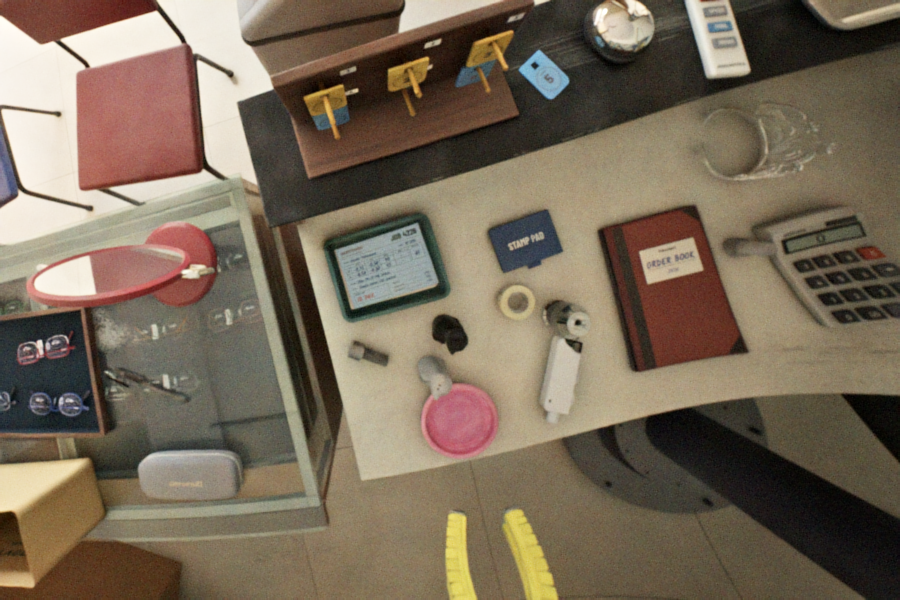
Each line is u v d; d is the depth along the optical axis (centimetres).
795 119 59.7
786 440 104.3
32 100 200.8
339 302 74.7
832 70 59.4
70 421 72.7
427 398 70.5
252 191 79.5
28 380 76.4
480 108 52.3
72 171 187.8
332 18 97.7
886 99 57.4
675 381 59.2
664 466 100.8
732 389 56.7
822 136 58.4
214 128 172.2
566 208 68.9
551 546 115.5
